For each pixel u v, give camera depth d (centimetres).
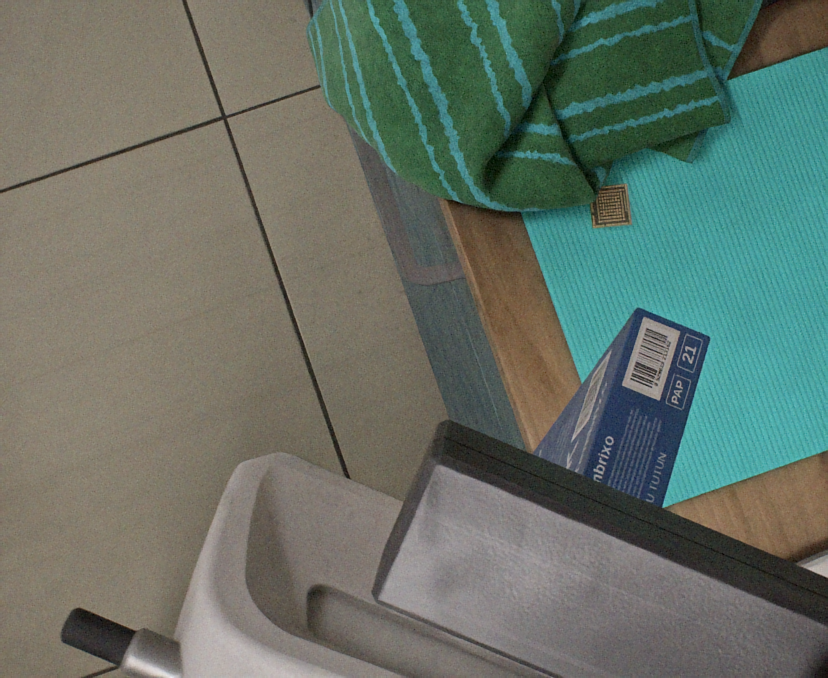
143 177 160.7
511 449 24.1
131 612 156.6
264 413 158.8
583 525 22.0
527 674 29.6
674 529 23.3
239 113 161.8
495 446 23.8
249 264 160.1
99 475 157.8
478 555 22.2
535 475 23.0
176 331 159.3
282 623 27.7
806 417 71.1
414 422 159.1
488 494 22.0
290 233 160.5
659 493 37.3
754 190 72.0
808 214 72.0
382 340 159.8
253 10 162.7
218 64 162.1
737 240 71.8
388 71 72.1
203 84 161.8
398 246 79.2
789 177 72.1
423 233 99.7
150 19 162.3
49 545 157.0
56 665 156.0
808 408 71.2
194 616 27.6
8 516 157.2
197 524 157.6
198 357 159.1
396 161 72.8
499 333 71.6
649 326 39.8
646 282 71.5
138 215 160.3
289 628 27.7
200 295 159.7
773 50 73.2
